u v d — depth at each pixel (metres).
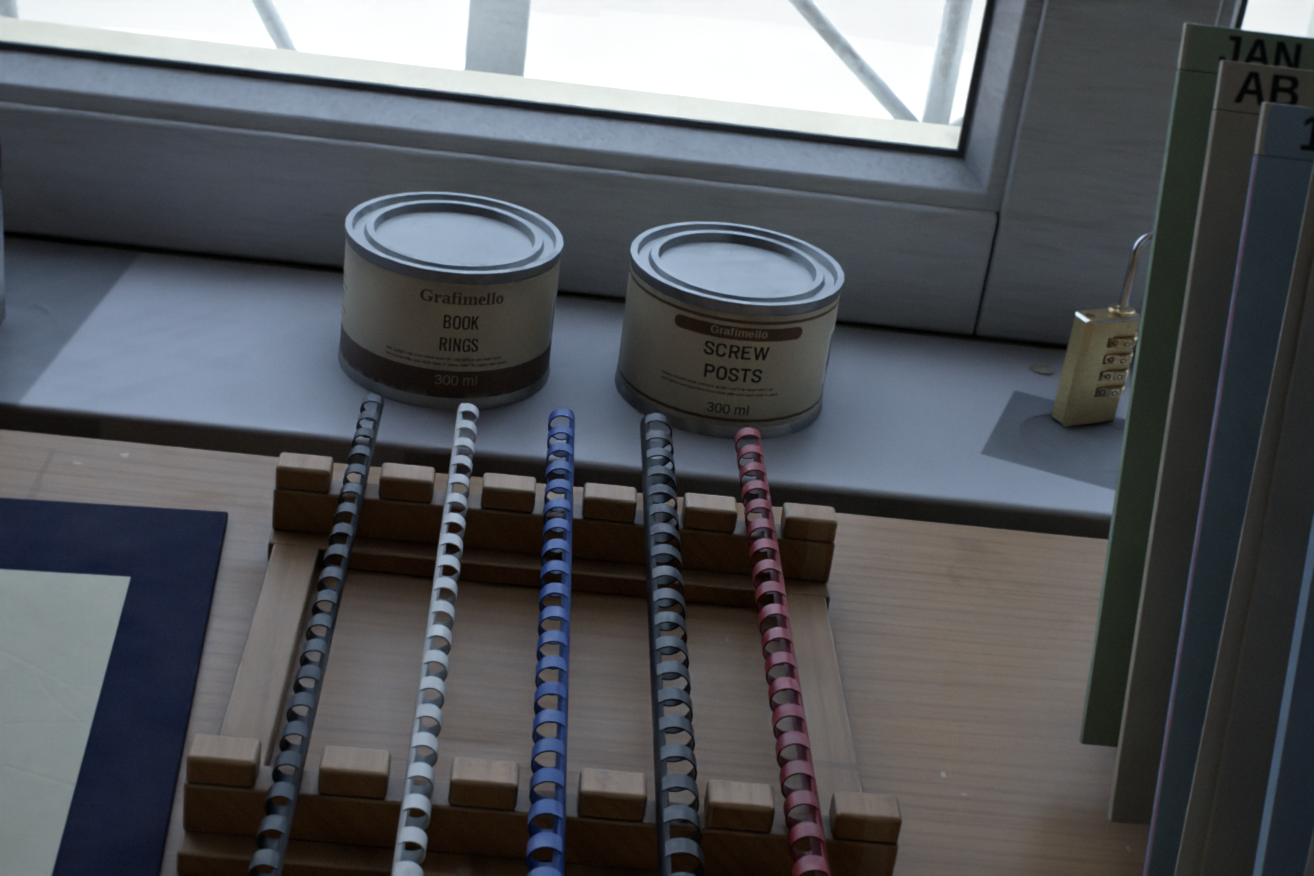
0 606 0.648
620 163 0.923
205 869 0.548
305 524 0.703
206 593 0.671
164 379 0.815
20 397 0.786
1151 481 0.625
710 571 0.716
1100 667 0.634
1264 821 0.486
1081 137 0.917
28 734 0.590
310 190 0.921
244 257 0.936
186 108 0.907
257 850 0.549
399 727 0.622
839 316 0.955
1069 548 0.782
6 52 0.913
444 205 0.865
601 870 0.560
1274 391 0.506
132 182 0.917
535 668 0.661
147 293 0.888
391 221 0.847
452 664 0.657
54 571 0.671
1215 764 0.522
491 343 0.815
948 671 0.691
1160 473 0.587
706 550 0.711
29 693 0.608
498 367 0.822
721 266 0.848
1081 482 0.836
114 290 0.887
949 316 0.956
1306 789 0.481
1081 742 0.638
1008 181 0.927
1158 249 0.613
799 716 0.594
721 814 0.554
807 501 0.807
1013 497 0.816
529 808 0.555
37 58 0.913
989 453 0.850
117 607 0.656
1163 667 0.595
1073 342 0.869
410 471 0.701
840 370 0.908
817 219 0.932
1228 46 0.605
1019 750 0.653
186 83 0.915
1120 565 0.629
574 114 0.934
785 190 0.928
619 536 0.708
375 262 0.805
